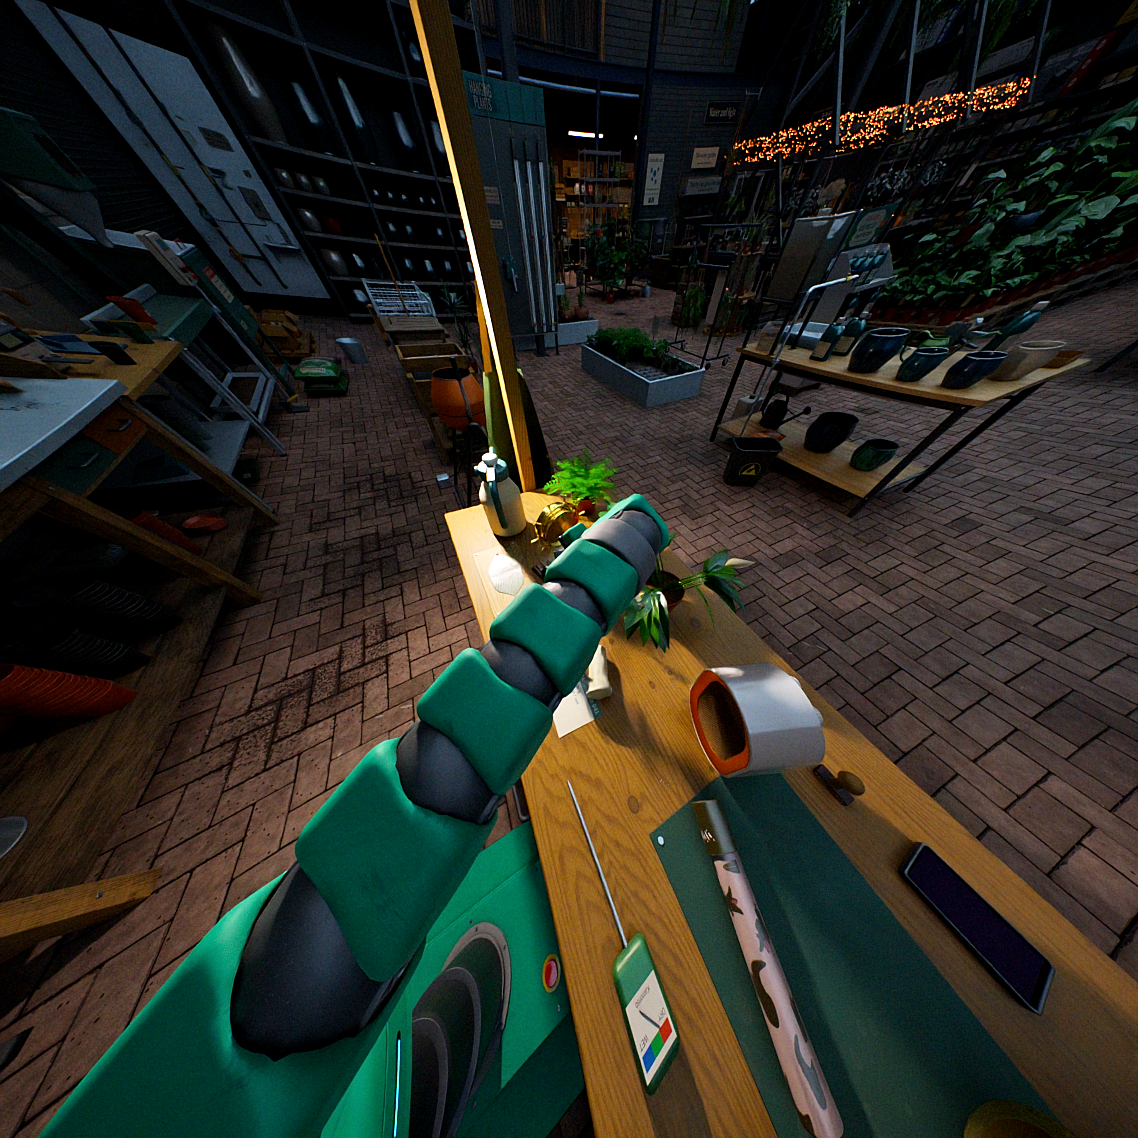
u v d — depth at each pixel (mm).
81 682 1305
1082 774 1443
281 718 1500
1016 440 3224
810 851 528
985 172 8337
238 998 164
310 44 4905
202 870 1216
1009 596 2008
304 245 5998
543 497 1182
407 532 2361
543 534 810
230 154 5387
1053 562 2192
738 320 6835
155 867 1235
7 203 2670
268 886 191
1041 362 1891
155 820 1310
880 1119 419
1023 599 1999
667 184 10846
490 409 1030
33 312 2649
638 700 667
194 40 4963
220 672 1654
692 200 9180
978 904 510
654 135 10072
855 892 507
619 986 432
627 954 446
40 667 1336
